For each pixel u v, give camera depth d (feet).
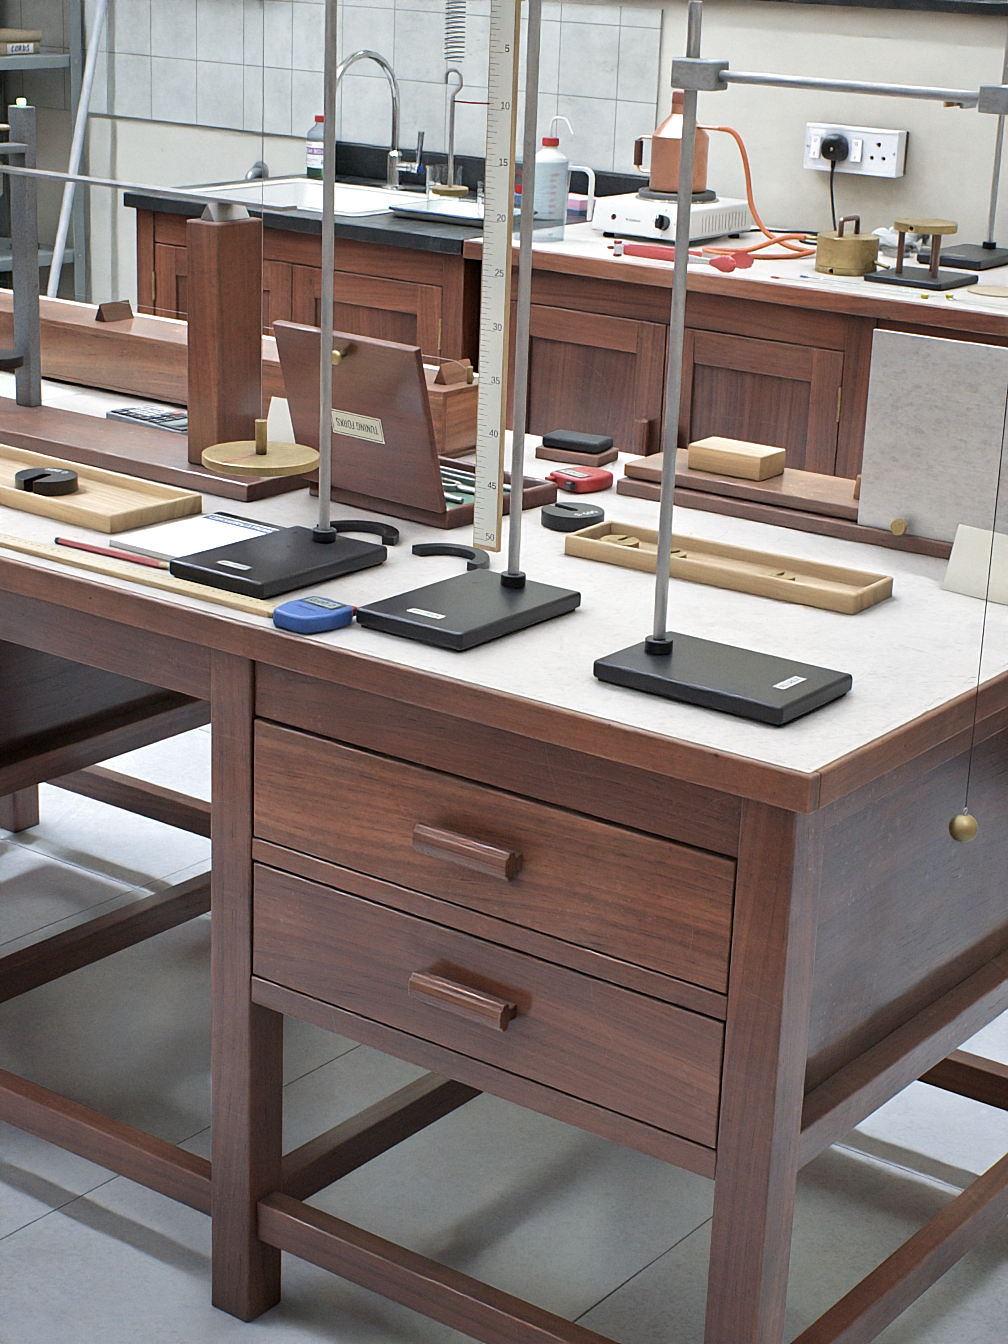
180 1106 9.998
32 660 9.971
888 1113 10.163
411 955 7.623
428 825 7.385
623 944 7.094
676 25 16.035
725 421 14.117
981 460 8.530
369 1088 10.208
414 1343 8.426
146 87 19.000
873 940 7.521
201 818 11.937
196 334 9.196
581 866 7.123
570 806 7.114
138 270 16.667
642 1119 7.202
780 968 6.765
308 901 7.847
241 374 9.288
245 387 9.322
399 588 8.061
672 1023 7.051
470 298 15.098
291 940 7.936
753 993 6.841
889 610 8.021
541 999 7.336
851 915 7.351
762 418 13.961
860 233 14.131
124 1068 10.300
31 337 10.176
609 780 7.004
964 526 8.264
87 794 12.413
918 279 13.595
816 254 14.056
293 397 9.017
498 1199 9.377
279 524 8.813
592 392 14.640
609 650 7.481
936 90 6.316
